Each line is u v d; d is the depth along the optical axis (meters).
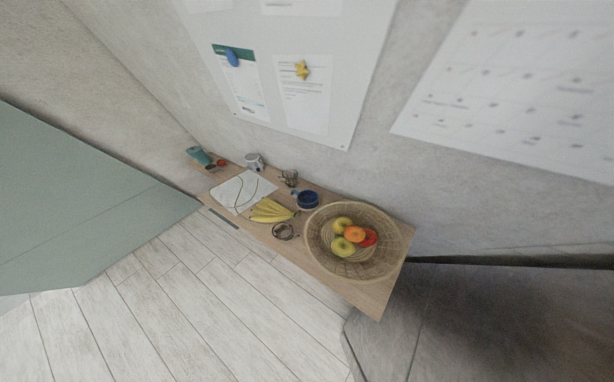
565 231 0.284
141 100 0.837
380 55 0.214
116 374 0.840
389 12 0.177
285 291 1.070
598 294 0.247
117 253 1.182
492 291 0.376
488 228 0.375
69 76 0.639
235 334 0.932
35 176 0.690
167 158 1.104
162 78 0.627
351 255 0.478
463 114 0.216
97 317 1.003
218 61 0.380
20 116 0.584
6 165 0.621
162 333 0.944
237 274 1.148
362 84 0.254
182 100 0.703
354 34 0.209
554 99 0.166
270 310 1.004
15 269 0.813
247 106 0.470
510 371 0.272
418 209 0.457
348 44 0.221
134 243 1.241
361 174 0.462
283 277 1.127
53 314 1.020
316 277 0.451
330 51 0.239
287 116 0.413
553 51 0.144
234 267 1.182
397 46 0.201
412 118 0.255
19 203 0.700
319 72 0.274
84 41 0.619
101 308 1.034
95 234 0.998
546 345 0.257
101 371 0.848
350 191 0.582
